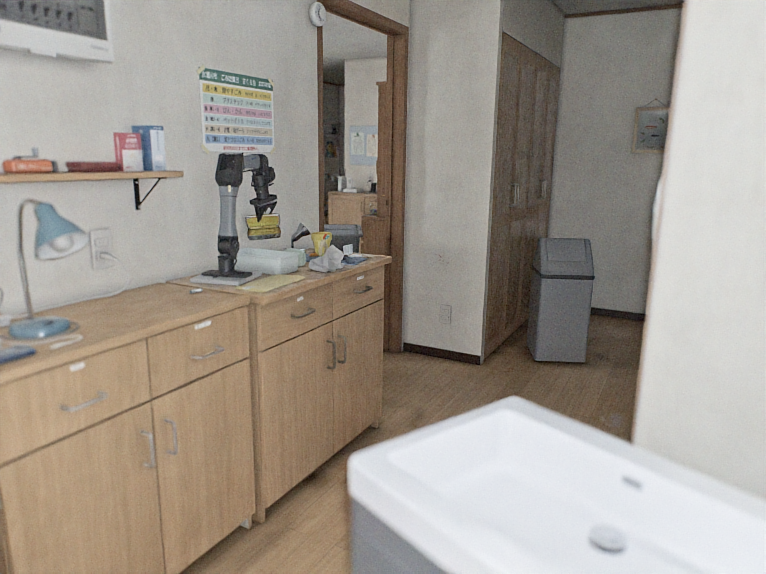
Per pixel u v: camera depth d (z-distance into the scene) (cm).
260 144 260.8
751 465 125.7
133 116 201.4
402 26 364.8
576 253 393.7
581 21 488.3
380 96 439.3
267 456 218.2
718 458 128.5
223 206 223.0
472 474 120.3
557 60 489.4
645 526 101.8
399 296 408.4
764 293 118.4
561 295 391.6
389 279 408.9
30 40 158.3
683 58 117.2
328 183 1020.5
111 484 159.9
